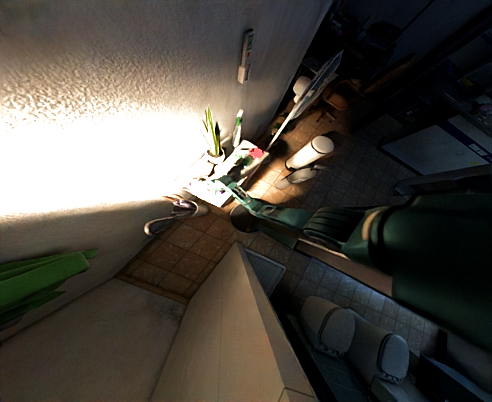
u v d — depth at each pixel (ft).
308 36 2.531
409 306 0.334
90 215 1.408
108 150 1.078
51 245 1.288
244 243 4.668
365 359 3.706
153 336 2.589
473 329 0.255
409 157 7.351
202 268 4.171
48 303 1.953
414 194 6.164
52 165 0.863
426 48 6.523
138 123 1.117
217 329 1.744
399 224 0.378
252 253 4.463
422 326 5.706
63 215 1.167
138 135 1.194
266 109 3.712
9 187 0.778
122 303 2.913
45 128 0.727
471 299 0.268
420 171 7.823
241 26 1.240
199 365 1.524
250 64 1.635
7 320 0.934
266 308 1.498
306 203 5.703
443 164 6.895
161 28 0.812
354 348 4.069
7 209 0.841
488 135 5.124
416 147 6.724
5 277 0.917
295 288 4.749
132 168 1.408
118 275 3.537
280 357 0.971
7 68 0.534
